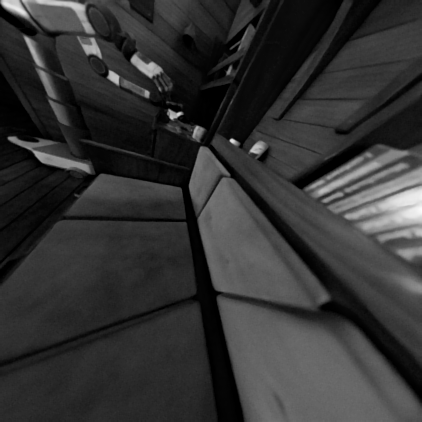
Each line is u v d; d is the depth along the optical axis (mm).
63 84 646
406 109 156
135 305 341
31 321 256
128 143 1244
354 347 127
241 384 268
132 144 1261
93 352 260
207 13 701
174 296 395
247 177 371
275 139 529
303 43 418
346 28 329
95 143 558
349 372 119
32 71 752
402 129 187
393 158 175
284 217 253
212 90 760
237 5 698
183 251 532
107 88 879
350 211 206
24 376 215
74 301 301
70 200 861
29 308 267
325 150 364
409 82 238
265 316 217
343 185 219
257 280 234
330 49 359
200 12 694
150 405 243
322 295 164
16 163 905
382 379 113
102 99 923
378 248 146
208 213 506
